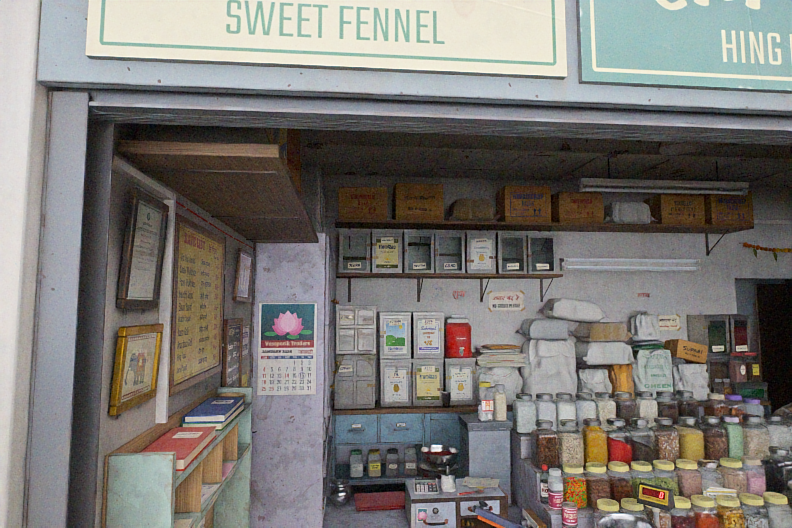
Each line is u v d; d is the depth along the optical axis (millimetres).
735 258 4567
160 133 998
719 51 803
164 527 920
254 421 2299
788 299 5991
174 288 1246
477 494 2389
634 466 2325
